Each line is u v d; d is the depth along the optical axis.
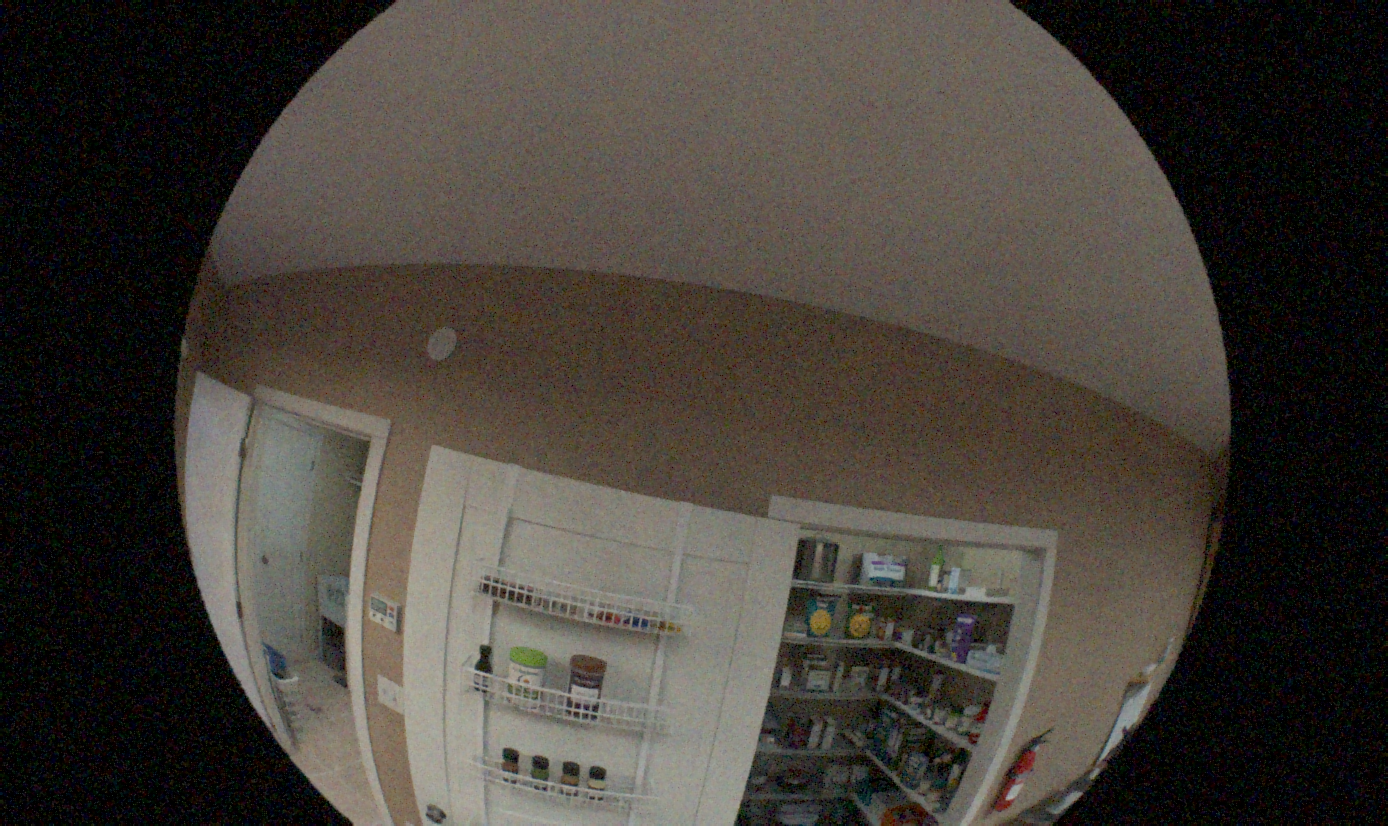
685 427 1.275
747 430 1.278
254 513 1.226
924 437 1.289
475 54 0.658
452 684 0.866
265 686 0.934
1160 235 0.596
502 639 0.925
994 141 0.699
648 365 1.315
